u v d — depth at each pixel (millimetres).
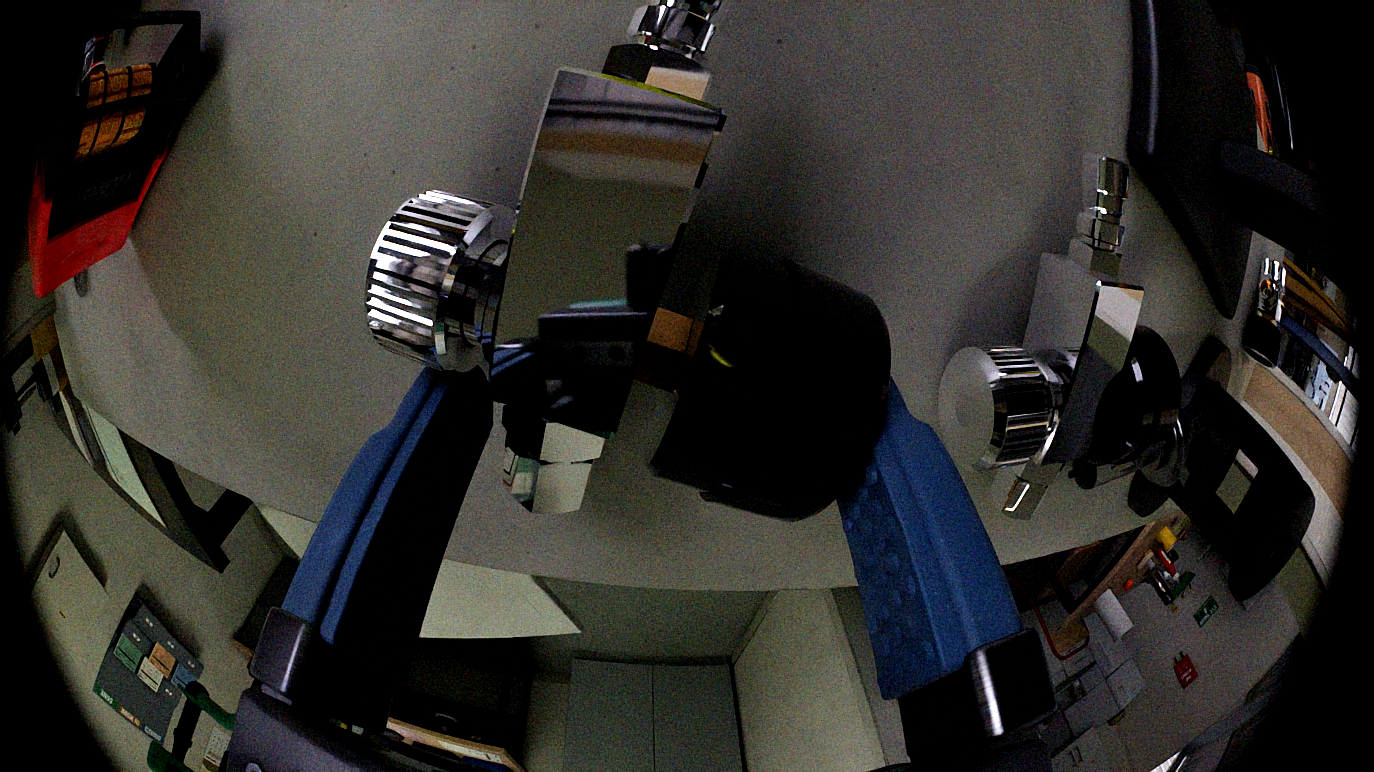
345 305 79
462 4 51
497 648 2063
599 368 58
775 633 1638
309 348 84
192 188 53
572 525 116
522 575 408
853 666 1008
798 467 52
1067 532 150
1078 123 60
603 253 51
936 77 61
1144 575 1097
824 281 57
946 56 58
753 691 1722
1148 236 74
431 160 67
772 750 1350
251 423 94
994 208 75
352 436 98
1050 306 72
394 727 1206
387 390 91
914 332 90
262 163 58
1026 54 54
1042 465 79
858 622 1139
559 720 1947
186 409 89
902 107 65
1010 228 77
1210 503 99
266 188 61
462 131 65
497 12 53
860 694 929
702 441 52
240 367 84
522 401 62
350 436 98
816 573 134
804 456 51
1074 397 68
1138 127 52
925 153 70
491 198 72
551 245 50
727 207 76
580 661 1964
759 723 1555
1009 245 79
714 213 76
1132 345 64
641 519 115
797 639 1425
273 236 68
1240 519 60
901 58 60
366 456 53
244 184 59
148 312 66
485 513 113
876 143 69
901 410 58
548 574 128
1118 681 1386
